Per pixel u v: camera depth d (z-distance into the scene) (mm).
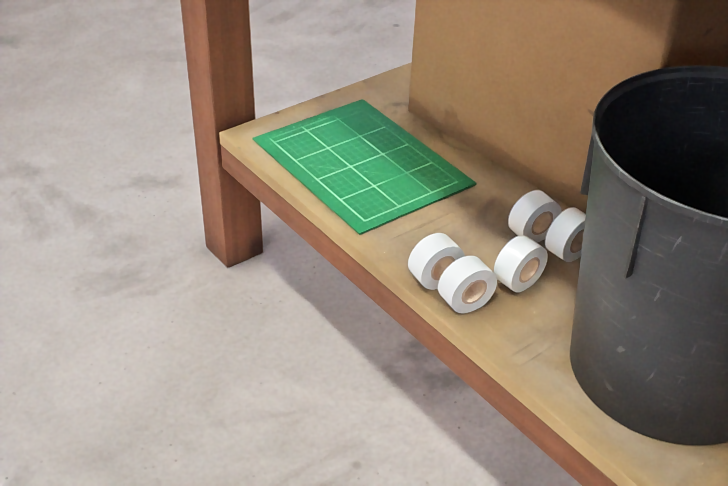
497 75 1178
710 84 900
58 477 1148
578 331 927
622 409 901
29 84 1846
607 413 920
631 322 834
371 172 1218
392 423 1222
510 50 1144
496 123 1215
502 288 1060
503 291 1056
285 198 1205
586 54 1062
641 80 884
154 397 1247
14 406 1231
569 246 1073
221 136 1288
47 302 1381
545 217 1118
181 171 1635
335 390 1262
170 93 1830
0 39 1982
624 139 908
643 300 810
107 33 2011
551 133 1150
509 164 1229
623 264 809
